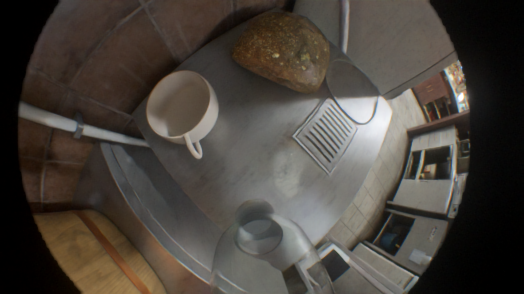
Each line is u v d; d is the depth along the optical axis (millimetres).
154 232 149
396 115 1070
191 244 189
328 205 188
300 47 156
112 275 55
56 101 62
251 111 217
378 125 214
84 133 115
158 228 163
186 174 198
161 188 262
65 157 105
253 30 167
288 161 202
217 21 214
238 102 219
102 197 147
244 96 221
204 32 217
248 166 201
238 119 214
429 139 613
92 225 95
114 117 186
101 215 133
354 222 868
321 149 202
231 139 208
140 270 103
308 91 203
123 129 227
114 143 212
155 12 117
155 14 120
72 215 77
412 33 83
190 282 125
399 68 169
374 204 890
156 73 208
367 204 895
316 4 229
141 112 217
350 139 204
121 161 201
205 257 182
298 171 199
